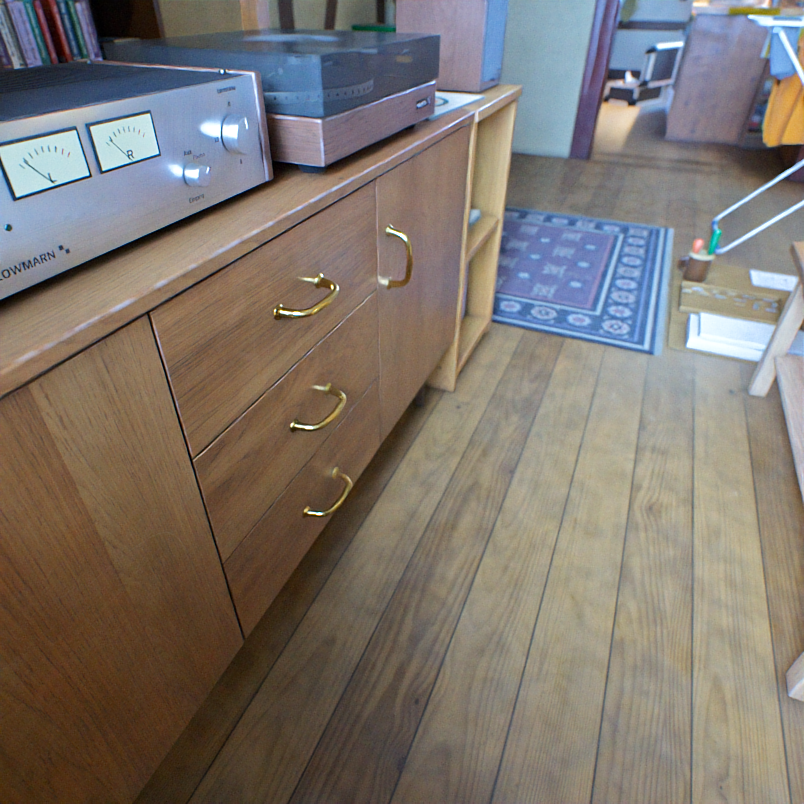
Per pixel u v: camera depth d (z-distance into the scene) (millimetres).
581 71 3720
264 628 1062
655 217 2993
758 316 2075
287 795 843
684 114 4435
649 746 902
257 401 702
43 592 469
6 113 442
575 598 1119
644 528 1266
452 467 1422
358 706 948
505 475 1400
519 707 949
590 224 2876
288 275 697
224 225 619
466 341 1817
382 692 967
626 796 846
